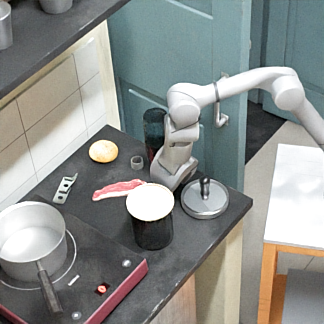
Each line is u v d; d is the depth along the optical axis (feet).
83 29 4.980
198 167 7.068
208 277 6.889
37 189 6.372
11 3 5.211
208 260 6.689
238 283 7.048
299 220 6.125
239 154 6.531
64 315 5.260
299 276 7.714
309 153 6.639
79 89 6.315
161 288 5.612
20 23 5.041
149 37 6.303
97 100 6.604
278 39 9.902
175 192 6.264
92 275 5.482
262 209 9.708
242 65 5.793
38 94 5.899
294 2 9.387
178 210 6.127
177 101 5.144
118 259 5.569
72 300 5.342
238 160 6.576
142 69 6.654
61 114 6.261
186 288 6.053
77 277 5.476
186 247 5.863
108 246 5.658
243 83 5.128
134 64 6.685
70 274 5.499
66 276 5.489
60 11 5.082
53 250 5.307
